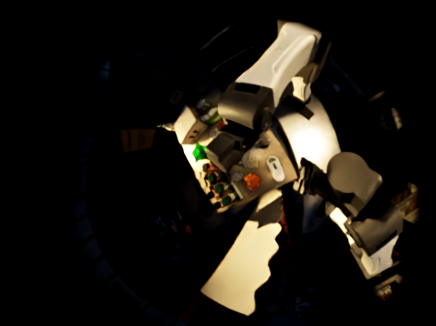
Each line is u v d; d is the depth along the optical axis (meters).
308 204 0.367
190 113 0.273
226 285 0.182
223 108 0.067
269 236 0.331
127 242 0.972
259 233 0.398
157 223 3.903
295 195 0.821
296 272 0.446
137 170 0.820
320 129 0.149
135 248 1.307
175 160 1.653
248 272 0.208
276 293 0.264
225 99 0.053
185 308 0.084
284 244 0.681
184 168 1.794
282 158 0.309
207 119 0.315
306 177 0.120
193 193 1.962
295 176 0.309
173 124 0.371
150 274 1.042
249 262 0.253
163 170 2.589
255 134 0.100
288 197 0.937
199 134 0.428
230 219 1.693
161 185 3.319
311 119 0.150
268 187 0.402
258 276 0.174
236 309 0.083
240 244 0.397
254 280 0.165
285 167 0.319
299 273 0.410
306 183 0.127
